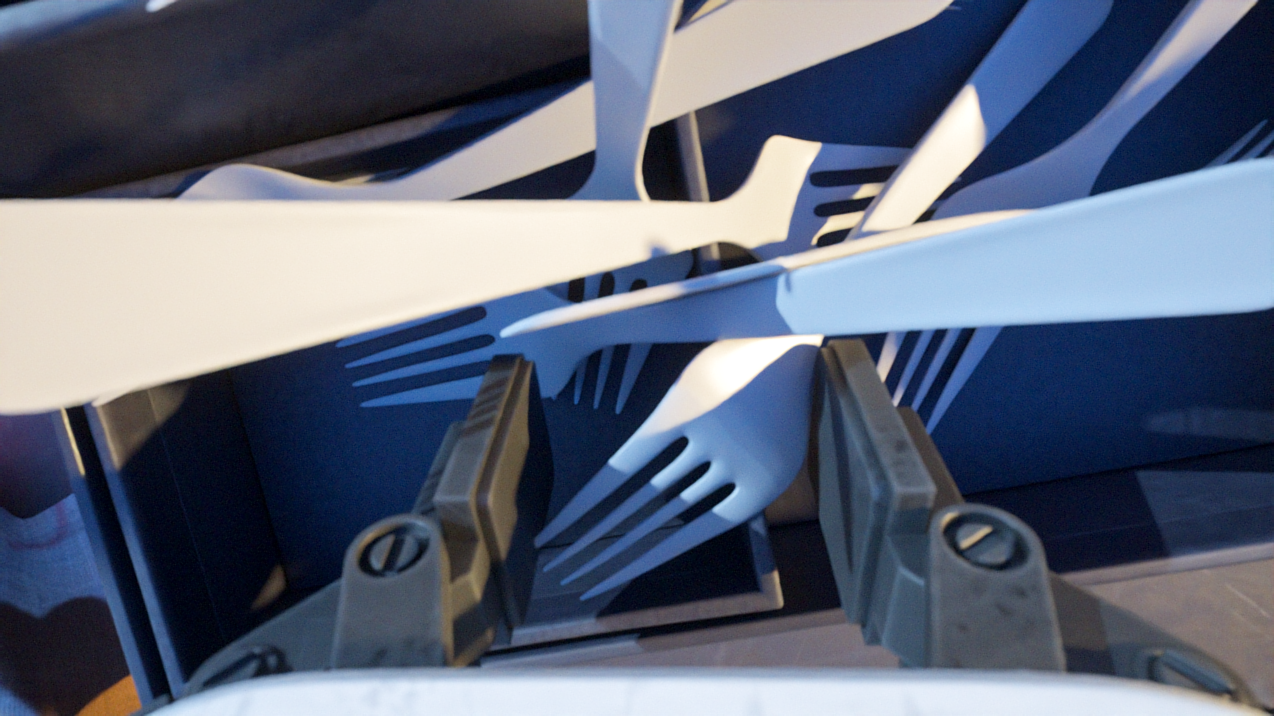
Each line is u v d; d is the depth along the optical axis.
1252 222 0.072
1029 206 0.134
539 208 0.082
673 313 0.111
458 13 0.080
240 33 0.074
